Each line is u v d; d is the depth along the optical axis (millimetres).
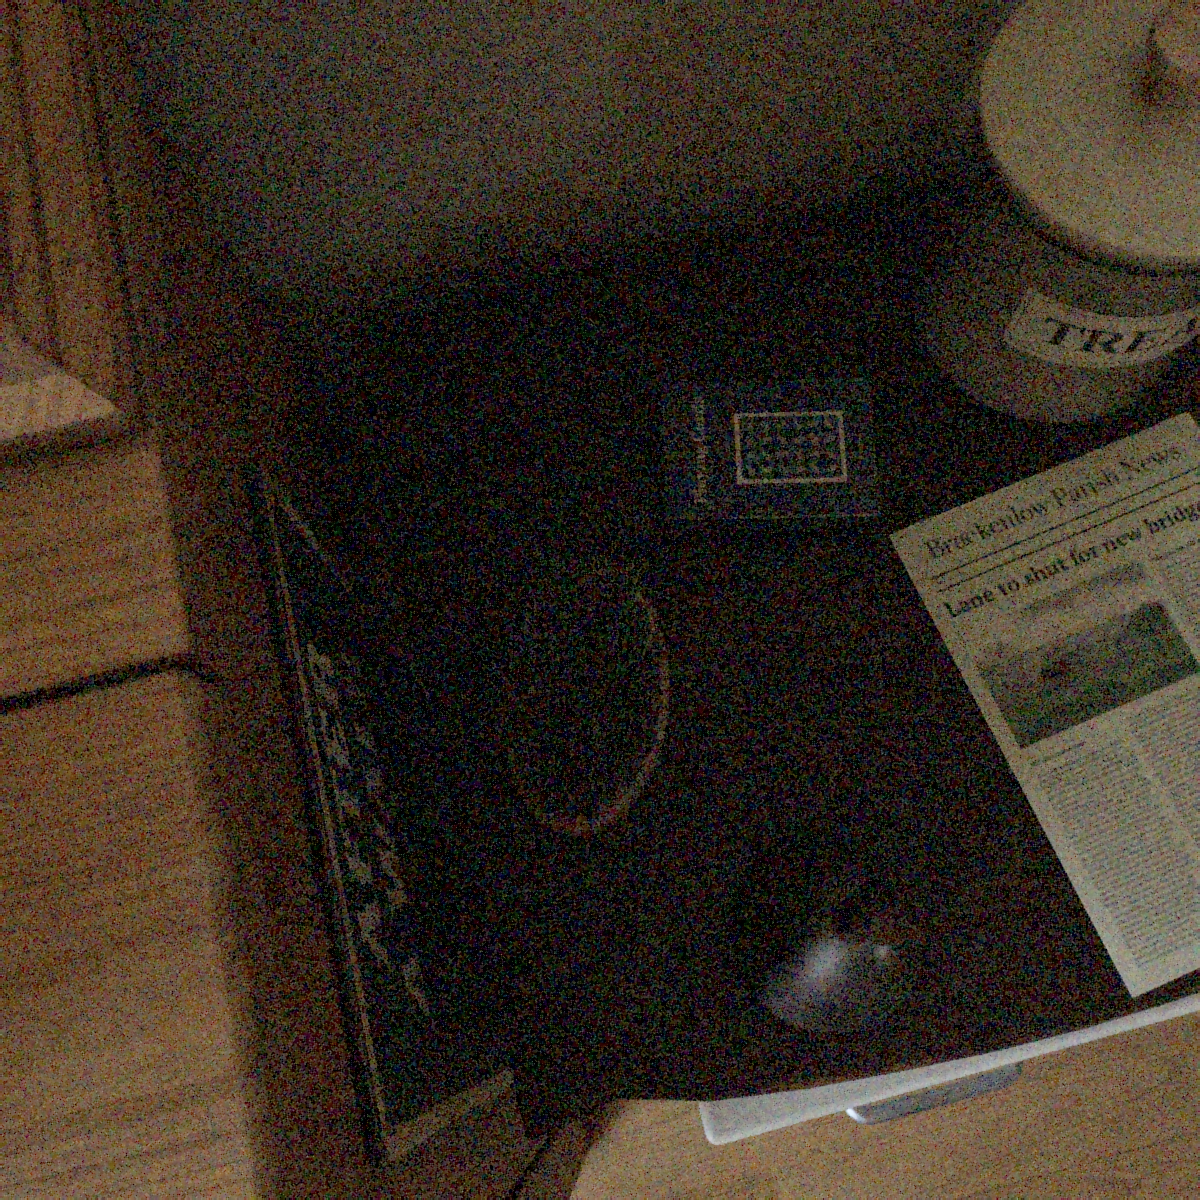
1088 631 508
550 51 475
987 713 500
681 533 528
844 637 514
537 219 572
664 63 497
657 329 562
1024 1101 1079
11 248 225
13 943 207
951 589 516
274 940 317
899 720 502
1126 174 415
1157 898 474
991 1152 1067
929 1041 463
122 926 207
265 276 560
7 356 220
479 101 490
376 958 408
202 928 207
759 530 525
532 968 476
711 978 473
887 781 494
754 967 462
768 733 502
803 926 423
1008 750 495
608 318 565
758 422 525
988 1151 1068
